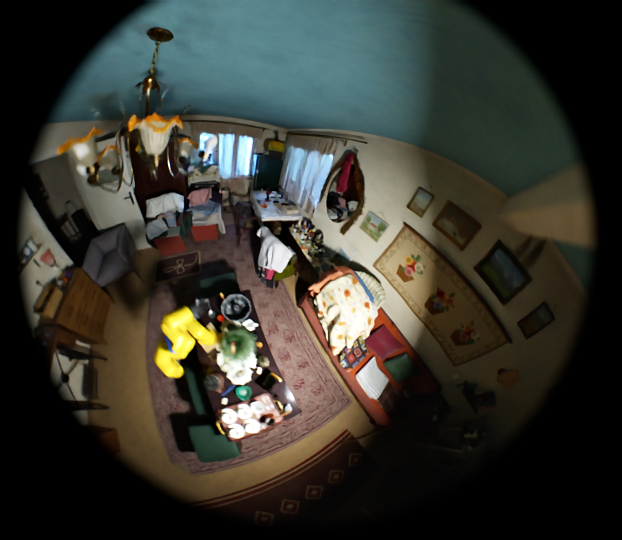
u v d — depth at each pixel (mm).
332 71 340
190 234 2158
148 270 1268
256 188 2969
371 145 1215
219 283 1319
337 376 1174
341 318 999
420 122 452
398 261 1185
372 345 1149
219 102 958
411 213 1026
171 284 1339
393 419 492
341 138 1410
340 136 1547
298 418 700
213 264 1893
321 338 1354
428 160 781
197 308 534
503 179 240
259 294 1802
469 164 444
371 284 1260
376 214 1349
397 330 1101
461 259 676
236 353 668
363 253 1563
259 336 928
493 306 395
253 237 2711
